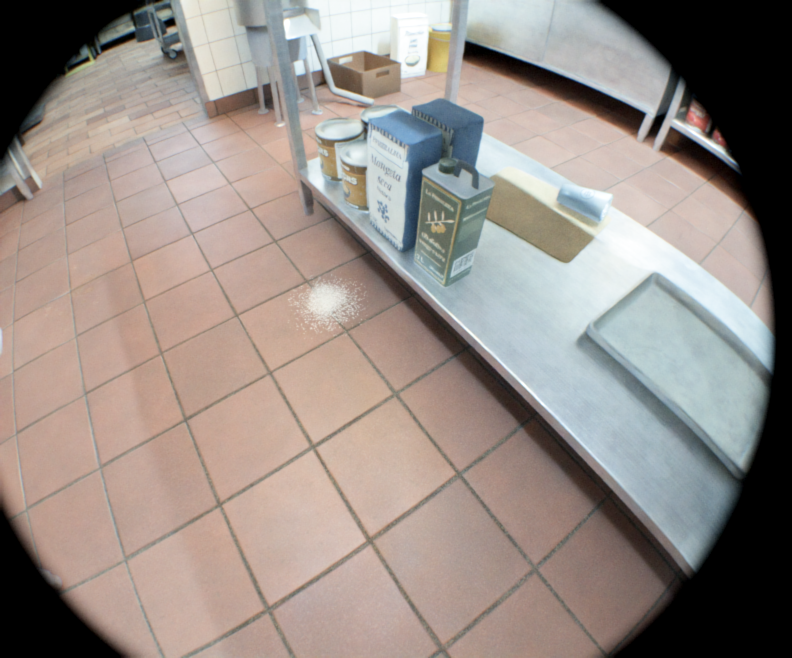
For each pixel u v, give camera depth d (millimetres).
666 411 663
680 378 689
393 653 609
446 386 936
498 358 751
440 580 682
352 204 1052
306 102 2045
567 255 923
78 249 1336
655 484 583
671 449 617
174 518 760
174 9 1501
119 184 1609
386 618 646
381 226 968
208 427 889
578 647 585
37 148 2053
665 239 1261
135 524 750
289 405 921
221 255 1262
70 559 694
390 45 2263
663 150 1693
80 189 1618
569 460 811
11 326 1111
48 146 2033
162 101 2247
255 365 991
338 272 1193
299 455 845
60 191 1631
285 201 1439
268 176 1559
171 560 708
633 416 661
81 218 1468
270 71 1656
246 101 2036
